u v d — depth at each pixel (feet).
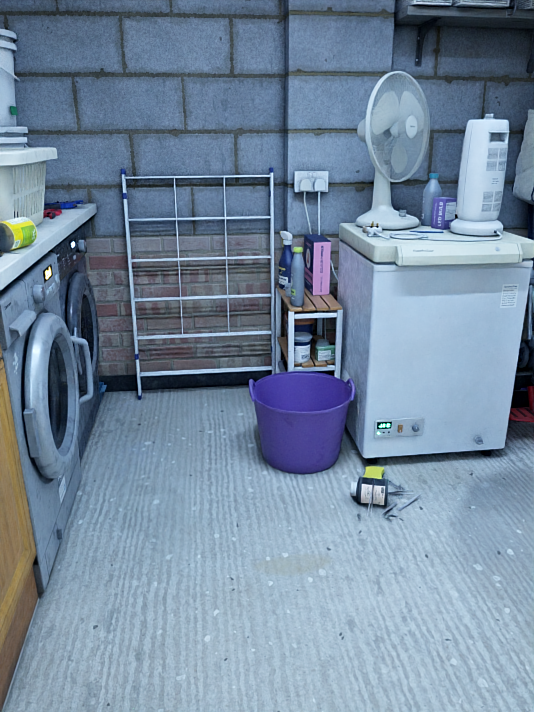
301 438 6.971
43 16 7.668
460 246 6.451
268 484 7.028
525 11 7.688
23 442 4.835
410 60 8.420
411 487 6.958
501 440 7.460
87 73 7.964
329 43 7.895
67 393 6.179
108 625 4.992
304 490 6.907
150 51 7.969
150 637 4.873
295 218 8.651
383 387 6.989
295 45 7.852
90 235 8.700
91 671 4.556
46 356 5.088
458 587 5.407
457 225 7.001
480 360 7.028
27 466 4.912
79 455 7.329
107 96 8.092
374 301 6.610
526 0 7.673
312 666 4.602
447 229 7.418
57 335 5.614
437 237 6.835
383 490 6.487
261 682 4.466
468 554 5.835
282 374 7.922
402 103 6.902
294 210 8.610
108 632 4.921
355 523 6.315
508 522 6.316
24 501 4.786
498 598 5.273
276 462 7.277
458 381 7.088
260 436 7.421
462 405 7.211
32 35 7.727
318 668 4.584
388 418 7.142
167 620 5.046
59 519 5.908
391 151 7.451
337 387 7.724
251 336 9.557
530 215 8.986
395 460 7.539
